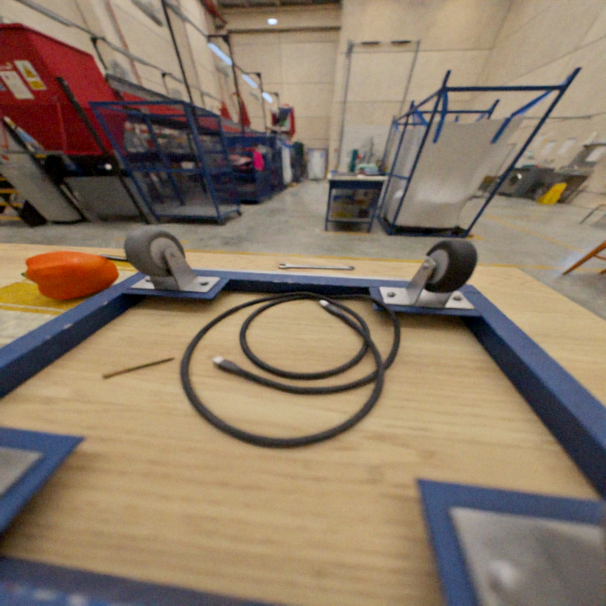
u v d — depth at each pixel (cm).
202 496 12.6
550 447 15.0
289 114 1316.9
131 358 21.4
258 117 1614.3
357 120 1231.0
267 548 11.0
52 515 11.9
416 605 9.6
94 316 24.0
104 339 23.6
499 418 16.7
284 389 18.1
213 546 11.0
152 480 13.2
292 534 11.4
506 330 21.7
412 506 12.4
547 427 16.0
